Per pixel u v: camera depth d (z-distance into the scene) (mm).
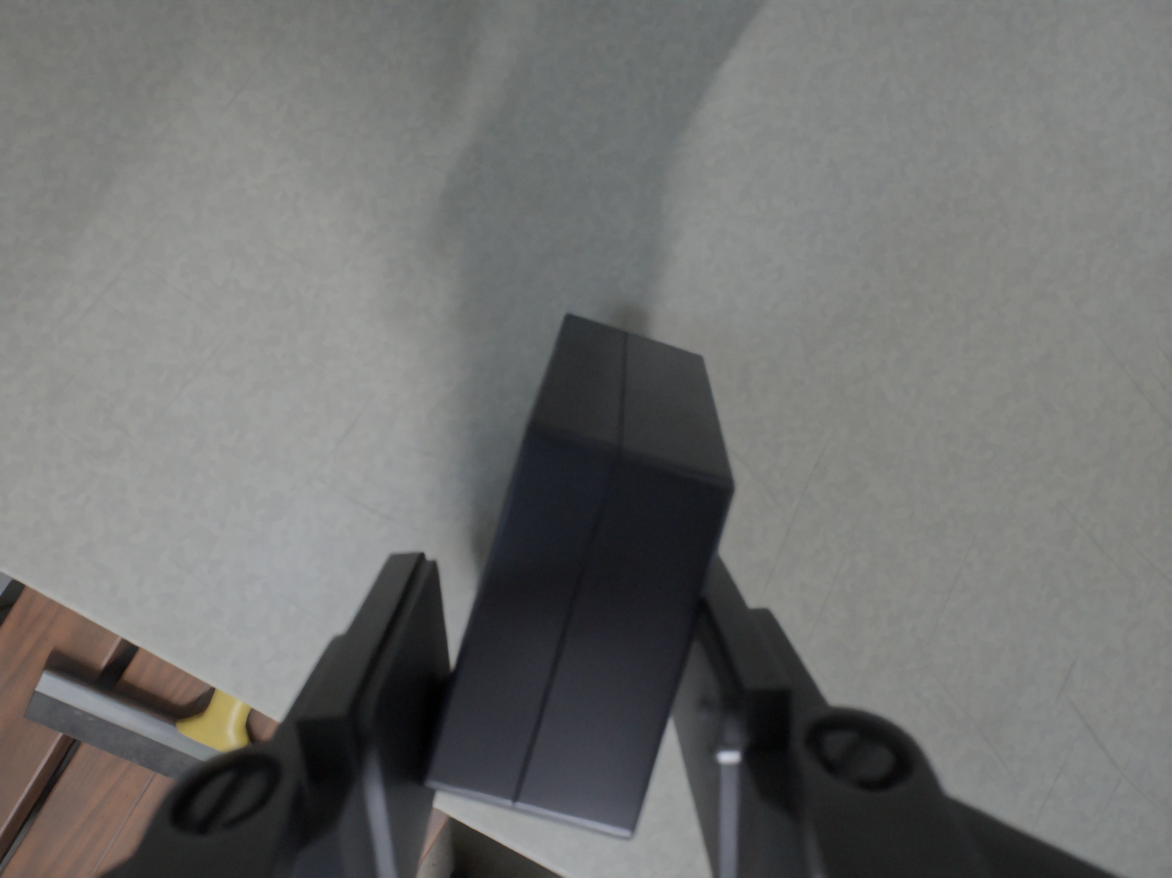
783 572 161
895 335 163
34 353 149
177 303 151
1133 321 168
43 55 149
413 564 94
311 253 153
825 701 72
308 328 153
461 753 76
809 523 161
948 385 164
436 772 75
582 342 105
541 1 157
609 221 158
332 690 66
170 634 150
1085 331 167
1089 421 166
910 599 163
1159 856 167
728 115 160
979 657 164
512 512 76
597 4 158
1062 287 166
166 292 151
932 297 164
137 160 150
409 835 76
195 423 151
